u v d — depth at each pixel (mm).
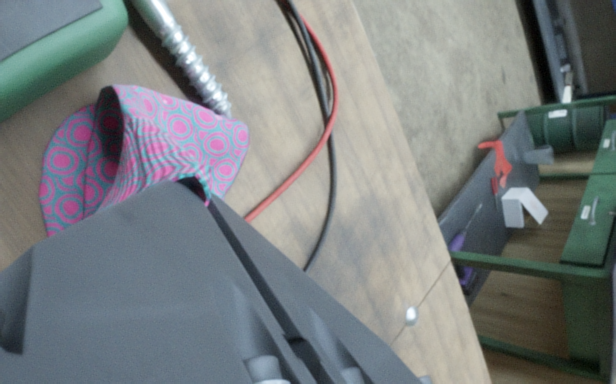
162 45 144
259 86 183
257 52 181
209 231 63
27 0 87
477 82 2219
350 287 227
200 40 162
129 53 142
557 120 2421
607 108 2383
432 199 1892
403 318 264
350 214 226
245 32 177
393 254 255
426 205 280
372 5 1573
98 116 131
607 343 1074
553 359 1317
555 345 1433
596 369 1190
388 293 252
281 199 192
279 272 69
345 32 221
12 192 117
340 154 220
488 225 1914
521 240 2092
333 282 218
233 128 160
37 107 122
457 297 315
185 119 147
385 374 57
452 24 2026
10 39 85
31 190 122
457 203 1692
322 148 210
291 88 195
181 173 75
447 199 1989
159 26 138
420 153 1816
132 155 91
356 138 229
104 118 132
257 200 183
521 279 1840
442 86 1947
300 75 199
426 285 282
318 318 61
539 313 1610
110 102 131
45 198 123
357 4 1511
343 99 221
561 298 1617
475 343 342
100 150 133
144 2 133
